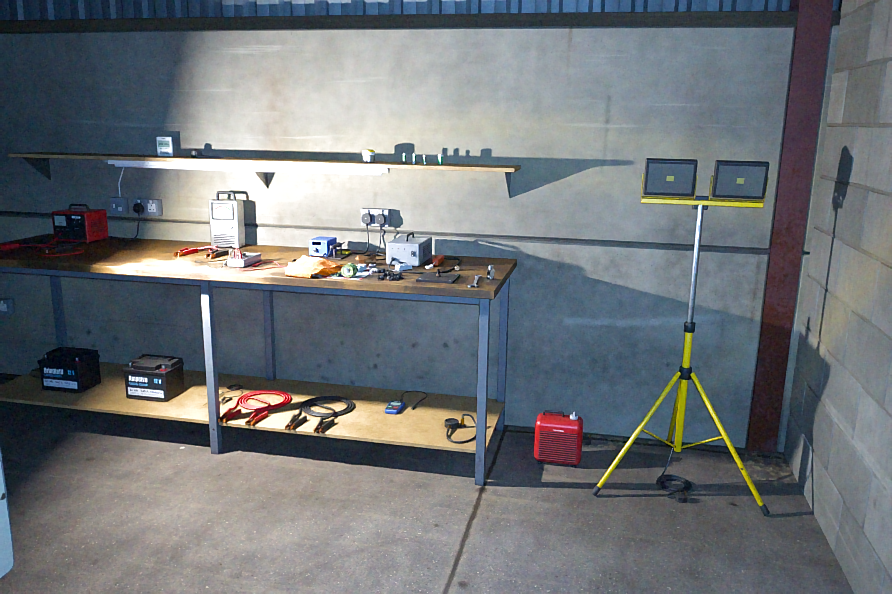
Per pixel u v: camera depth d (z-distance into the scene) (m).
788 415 3.582
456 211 3.708
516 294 3.739
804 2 3.179
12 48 4.021
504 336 3.729
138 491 3.162
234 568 2.635
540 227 3.638
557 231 3.625
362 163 3.521
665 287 3.576
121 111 3.969
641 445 3.707
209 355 3.409
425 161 3.553
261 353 4.121
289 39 3.688
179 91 3.873
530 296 3.727
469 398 3.856
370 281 3.123
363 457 3.522
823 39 3.196
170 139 3.823
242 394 3.854
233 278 3.227
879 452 2.409
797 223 3.386
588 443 3.701
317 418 3.564
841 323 2.883
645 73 3.378
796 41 3.220
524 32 3.448
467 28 3.502
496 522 2.972
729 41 3.276
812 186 3.341
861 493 2.545
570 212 3.591
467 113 3.587
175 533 2.849
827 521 2.886
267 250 3.805
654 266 3.565
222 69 3.797
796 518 3.037
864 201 2.711
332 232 3.874
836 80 3.154
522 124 3.545
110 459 3.450
